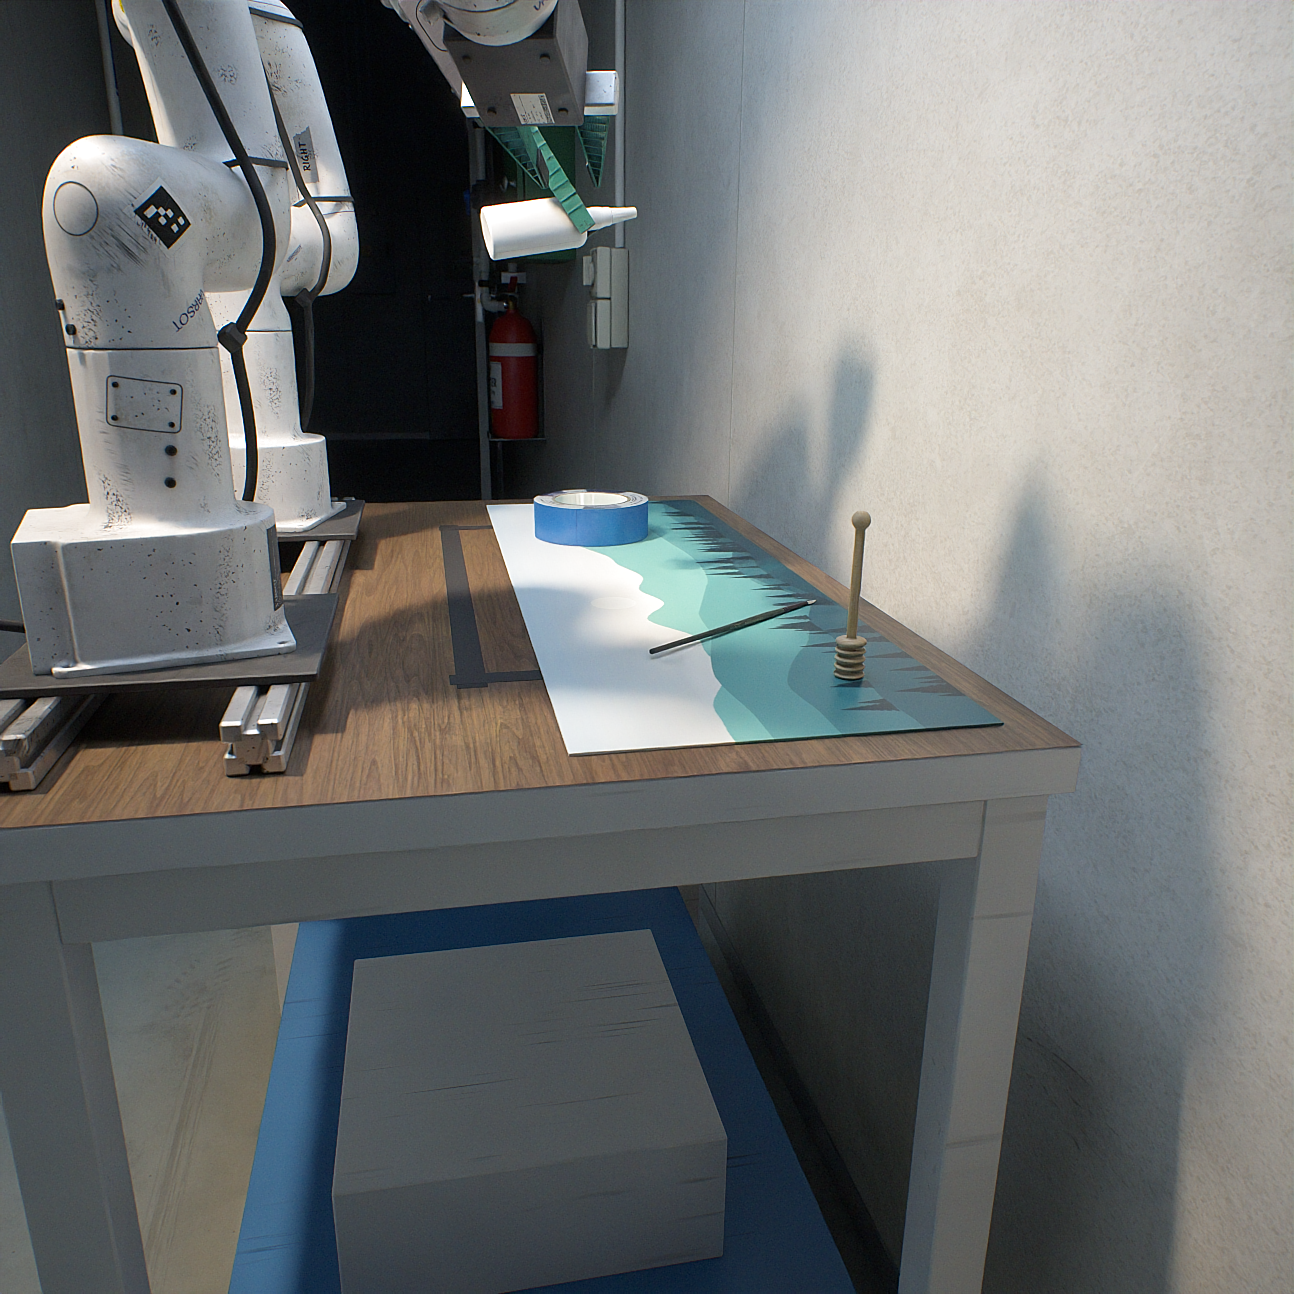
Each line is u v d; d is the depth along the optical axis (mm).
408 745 598
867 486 1071
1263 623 575
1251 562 581
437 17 564
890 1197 1113
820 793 583
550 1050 954
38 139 2317
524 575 966
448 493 5843
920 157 924
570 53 621
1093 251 699
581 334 2791
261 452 957
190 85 657
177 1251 1170
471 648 766
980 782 602
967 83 842
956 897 660
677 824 571
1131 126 656
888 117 980
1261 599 575
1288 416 551
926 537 952
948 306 891
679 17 1670
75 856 511
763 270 1345
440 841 546
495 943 1330
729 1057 1132
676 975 1270
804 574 989
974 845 626
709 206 1565
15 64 2201
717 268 1543
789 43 1214
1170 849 658
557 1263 861
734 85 1419
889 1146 1108
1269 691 574
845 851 610
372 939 1335
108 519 609
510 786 548
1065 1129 788
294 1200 946
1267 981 586
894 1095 1089
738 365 1470
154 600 599
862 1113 1176
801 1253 899
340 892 555
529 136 739
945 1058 686
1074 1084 773
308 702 660
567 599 889
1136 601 676
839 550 1152
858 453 1088
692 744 598
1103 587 708
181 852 521
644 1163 848
